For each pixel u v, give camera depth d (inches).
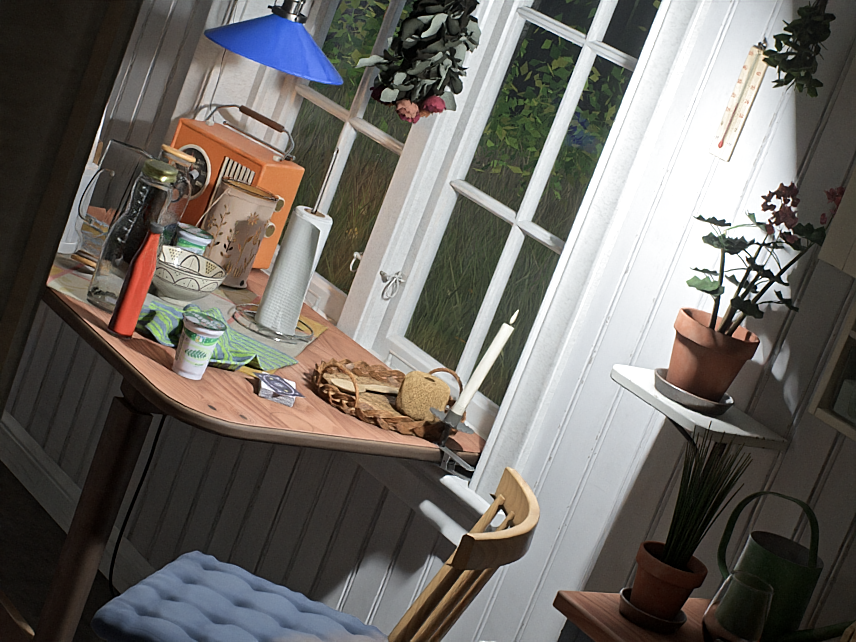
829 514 117.85
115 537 174.19
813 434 119.52
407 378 142.76
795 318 121.76
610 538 130.81
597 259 134.18
